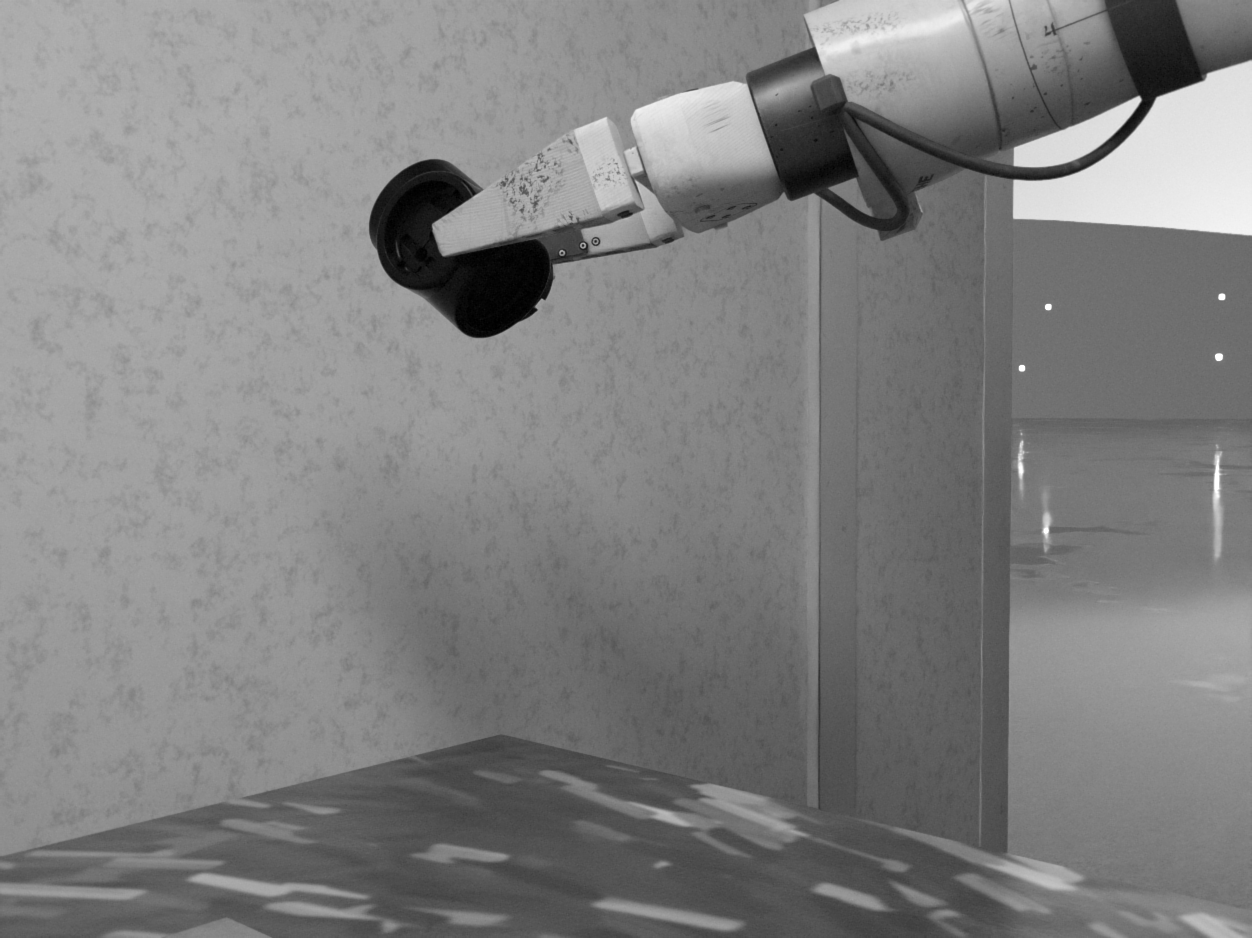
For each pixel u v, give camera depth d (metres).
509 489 0.772
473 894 0.483
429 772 0.639
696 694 0.888
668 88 0.852
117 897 0.482
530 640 0.787
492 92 0.755
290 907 0.472
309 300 0.678
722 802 0.591
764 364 0.925
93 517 0.605
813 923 0.456
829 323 0.957
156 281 0.622
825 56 0.494
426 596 0.734
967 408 1.089
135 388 0.617
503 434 0.768
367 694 0.709
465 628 0.753
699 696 0.890
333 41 0.683
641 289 0.841
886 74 0.489
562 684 0.805
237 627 0.656
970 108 0.493
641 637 0.850
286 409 0.671
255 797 0.601
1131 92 0.497
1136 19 0.472
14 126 0.576
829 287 0.955
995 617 1.126
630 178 0.494
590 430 0.814
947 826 1.088
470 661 0.756
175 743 0.636
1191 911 0.465
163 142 0.622
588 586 0.817
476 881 0.496
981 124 0.497
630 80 0.829
